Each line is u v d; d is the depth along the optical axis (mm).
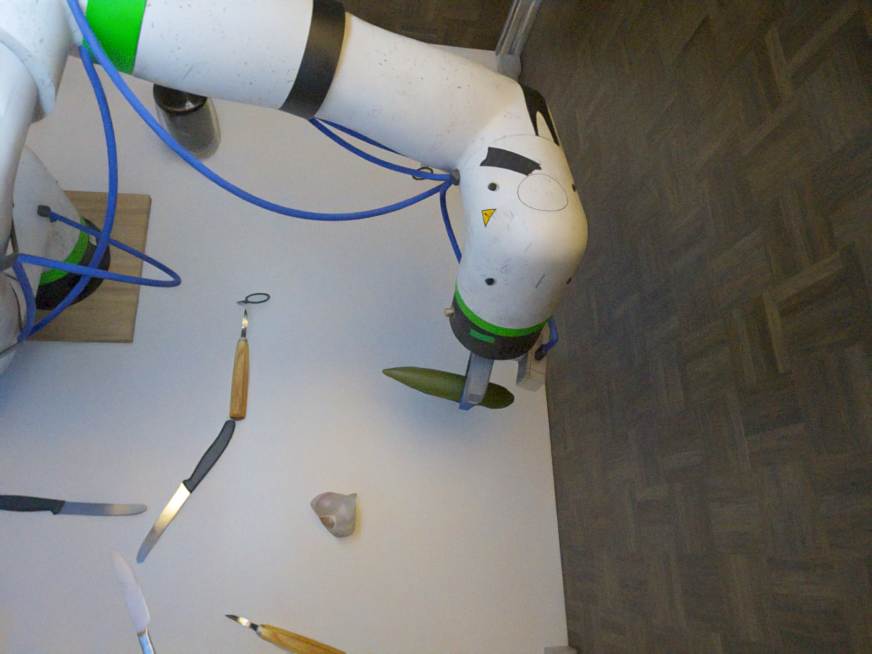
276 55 456
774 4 484
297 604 819
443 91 520
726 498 532
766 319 489
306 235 995
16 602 759
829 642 416
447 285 1012
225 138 1025
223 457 862
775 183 481
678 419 609
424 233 1035
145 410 863
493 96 543
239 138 1030
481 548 886
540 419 966
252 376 906
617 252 749
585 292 840
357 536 861
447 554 875
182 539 818
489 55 1188
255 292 948
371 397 928
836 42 422
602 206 793
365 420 915
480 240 518
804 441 445
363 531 864
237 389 880
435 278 1012
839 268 418
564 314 913
